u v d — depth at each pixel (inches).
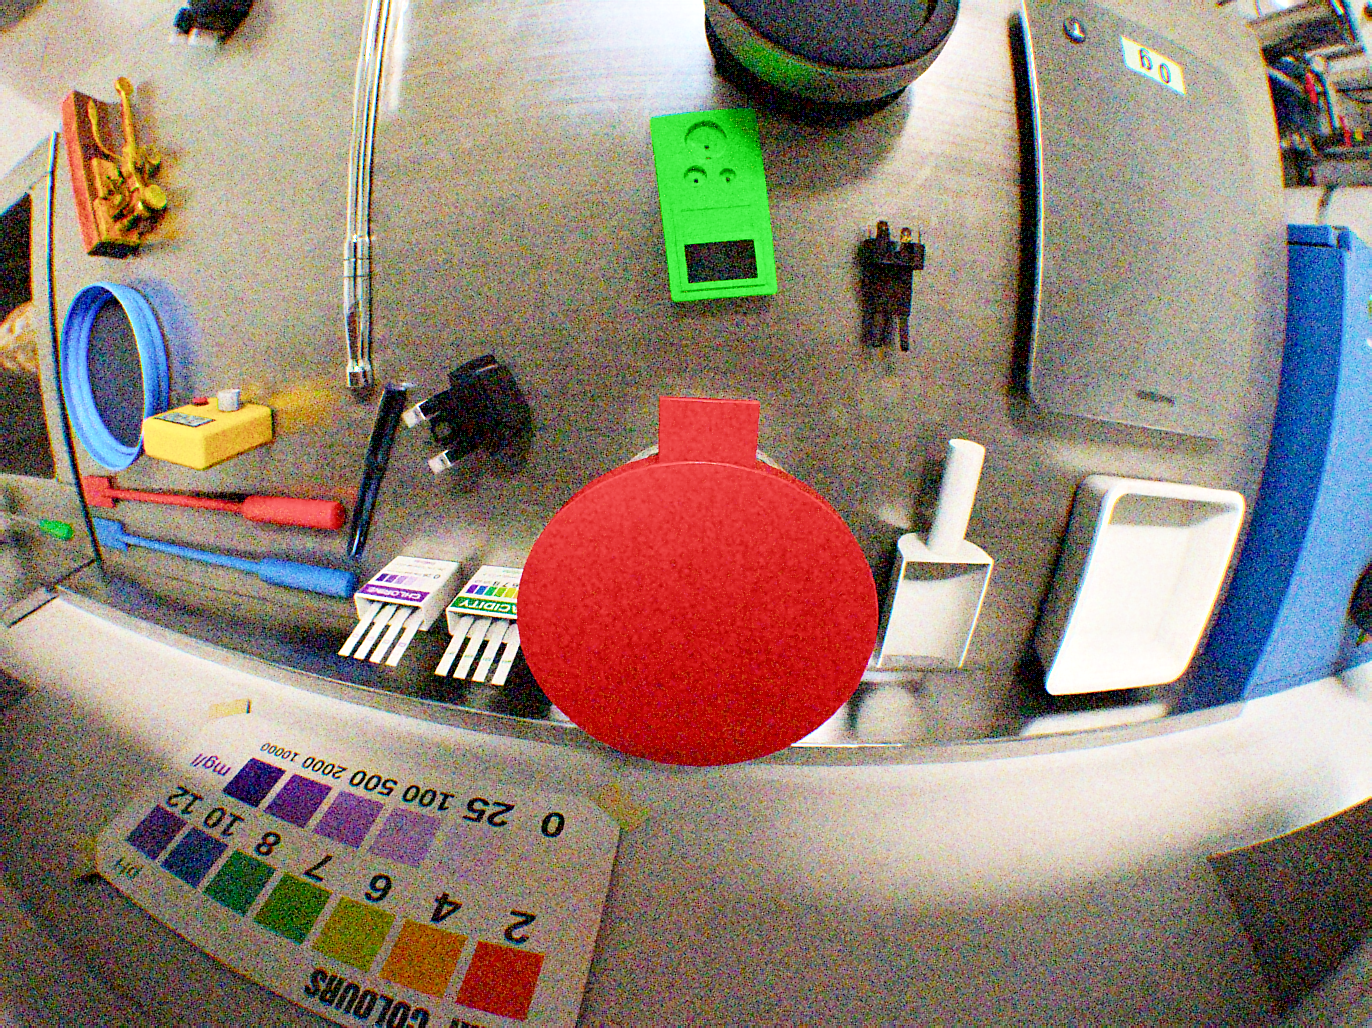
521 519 14.73
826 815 10.94
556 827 10.70
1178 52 6.24
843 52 7.28
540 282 12.61
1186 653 10.75
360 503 14.86
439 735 13.51
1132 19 6.94
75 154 10.80
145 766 10.44
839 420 12.56
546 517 14.60
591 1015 6.75
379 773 11.76
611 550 8.71
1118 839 8.12
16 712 10.35
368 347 13.55
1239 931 3.98
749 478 7.98
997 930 7.16
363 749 12.71
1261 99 6.00
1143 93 7.20
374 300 13.35
